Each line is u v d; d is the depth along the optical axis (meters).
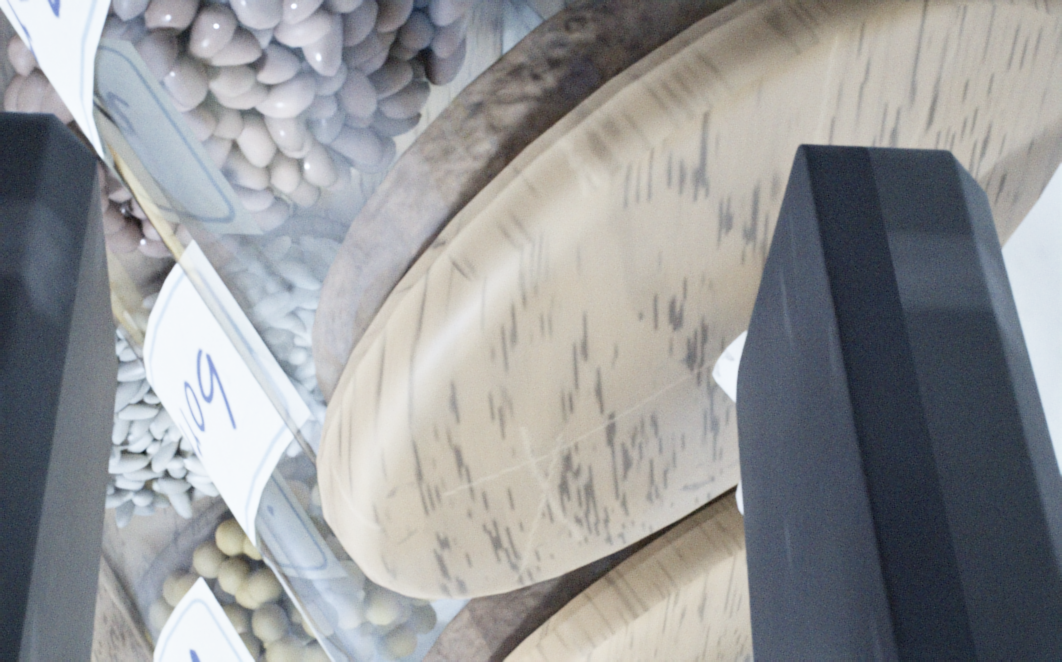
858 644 0.089
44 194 0.097
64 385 0.092
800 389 0.102
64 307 0.094
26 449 0.088
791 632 0.102
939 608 0.084
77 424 0.097
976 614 0.084
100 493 0.108
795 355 0.103
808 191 0.102
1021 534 0.087
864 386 0.092
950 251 0.099
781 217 0.108
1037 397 0.095
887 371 0.093
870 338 0.094
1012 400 0.092
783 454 0.105
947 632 0.083
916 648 0.083
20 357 0.090
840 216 0.100
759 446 0.111
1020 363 0.095
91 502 0.104
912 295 0.096
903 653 0.083
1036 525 0.088
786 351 0.105
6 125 0.099
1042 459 0.091
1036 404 0.094
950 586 0.085
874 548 0.087
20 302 0.092
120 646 0.632
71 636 0.098
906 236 0.099
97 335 0.104
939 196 0.101
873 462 0.089
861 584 0.089
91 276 0.101
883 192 0.101
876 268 0.097
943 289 0.097
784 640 0.104
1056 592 0.085
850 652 0.090
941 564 0.086
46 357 0.092
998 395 0.092
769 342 0.110
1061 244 0.338
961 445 0.090
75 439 0.097
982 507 0.088
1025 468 0.090
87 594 0.104
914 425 0.091
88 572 0.104
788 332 0.105
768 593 0.108
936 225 0.100
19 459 0.087
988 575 0.086
